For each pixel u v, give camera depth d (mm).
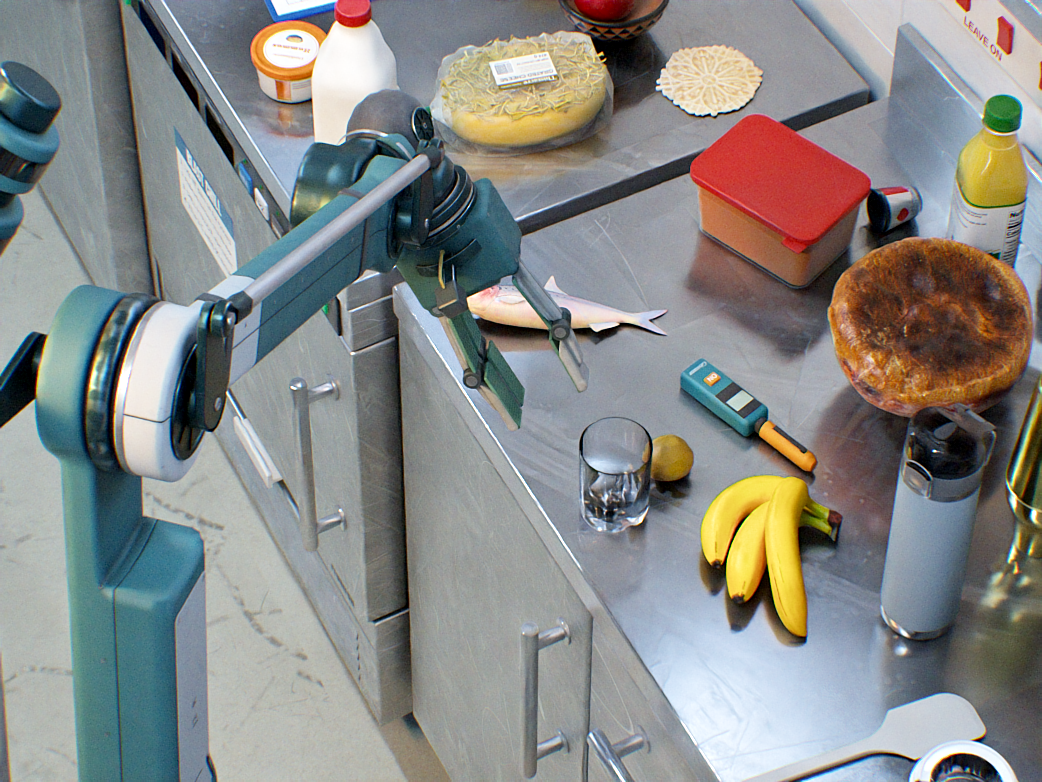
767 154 3020
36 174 1890
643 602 2689
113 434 1890
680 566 2721
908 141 3172
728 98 3216
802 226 2939
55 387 1881
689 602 2689
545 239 3051
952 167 3141
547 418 2860
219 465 3998
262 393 3514
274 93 3203
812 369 2913
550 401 2877
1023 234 3043
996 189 2880
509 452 2826
